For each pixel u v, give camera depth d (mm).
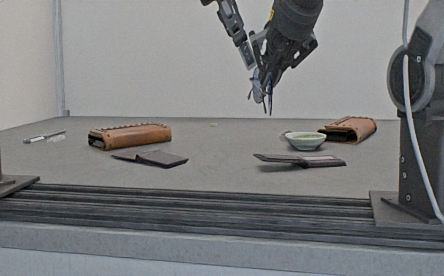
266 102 1683
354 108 1619
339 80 1621
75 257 677
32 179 793
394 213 595
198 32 1711
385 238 582
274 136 1333
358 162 1012
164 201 689
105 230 654
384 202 636
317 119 1633
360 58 1599
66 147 1237
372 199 651
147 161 1030
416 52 568
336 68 1619
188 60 1730
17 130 1529
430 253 562
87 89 1829
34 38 1697
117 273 665
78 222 673
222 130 1450
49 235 672
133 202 699
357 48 1598
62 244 668
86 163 1053
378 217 582
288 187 840
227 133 1396
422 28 561
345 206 650
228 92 1709
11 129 1552
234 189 835
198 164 1023
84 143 1286
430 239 574
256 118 1687
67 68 1839
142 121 1671
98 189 758
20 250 696
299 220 603
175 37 1732
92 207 667
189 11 1711
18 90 1615
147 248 640
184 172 958
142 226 652
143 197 709
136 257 645
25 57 1649
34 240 678
